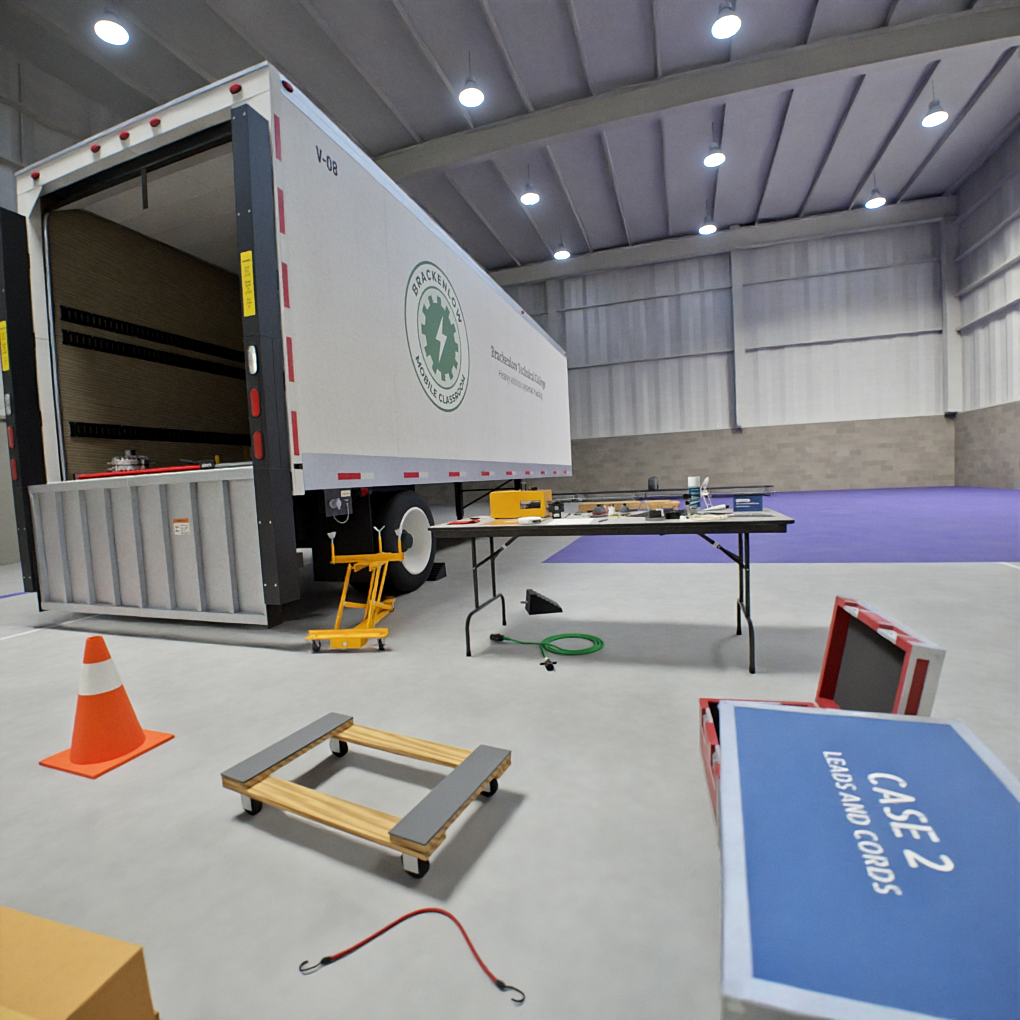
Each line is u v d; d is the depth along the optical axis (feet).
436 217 57.181
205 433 18.008
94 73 33.517
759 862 2.309
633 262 65.927
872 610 4.805
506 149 41.087
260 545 10.192
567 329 70.638
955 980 1.666
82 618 13.938
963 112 41.312
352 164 12.732
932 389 57.929
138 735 6.507
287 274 10.507
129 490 11.451
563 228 61.317
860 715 3.605
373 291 13.560
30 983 2.109
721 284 64.245
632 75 37.298
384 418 13.949
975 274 51.951
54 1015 1.968
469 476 19.389
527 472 26.620
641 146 45.991
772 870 2.255
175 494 11.198
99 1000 2.098
